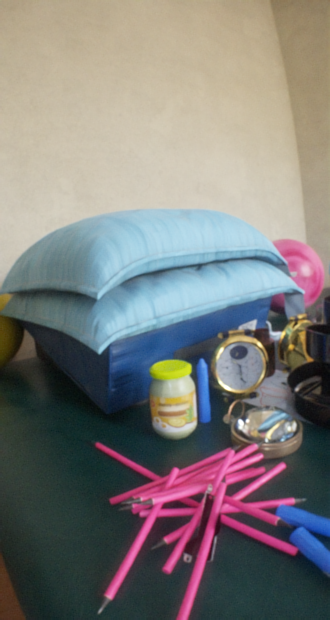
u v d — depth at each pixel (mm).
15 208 1183
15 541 300
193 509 311
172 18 1484
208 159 1683
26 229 1214
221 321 679
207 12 1614
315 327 568
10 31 1065
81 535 301
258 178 1911
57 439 507
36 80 1160
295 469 376
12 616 583
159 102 1489
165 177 1543
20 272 687
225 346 581
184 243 572
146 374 586
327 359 456
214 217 668
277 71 1991
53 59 1184
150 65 1441
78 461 442
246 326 754
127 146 1418
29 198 1208
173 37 1499
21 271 684
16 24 1072
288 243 1197
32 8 1094
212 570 248
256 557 255
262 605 205
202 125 1645
